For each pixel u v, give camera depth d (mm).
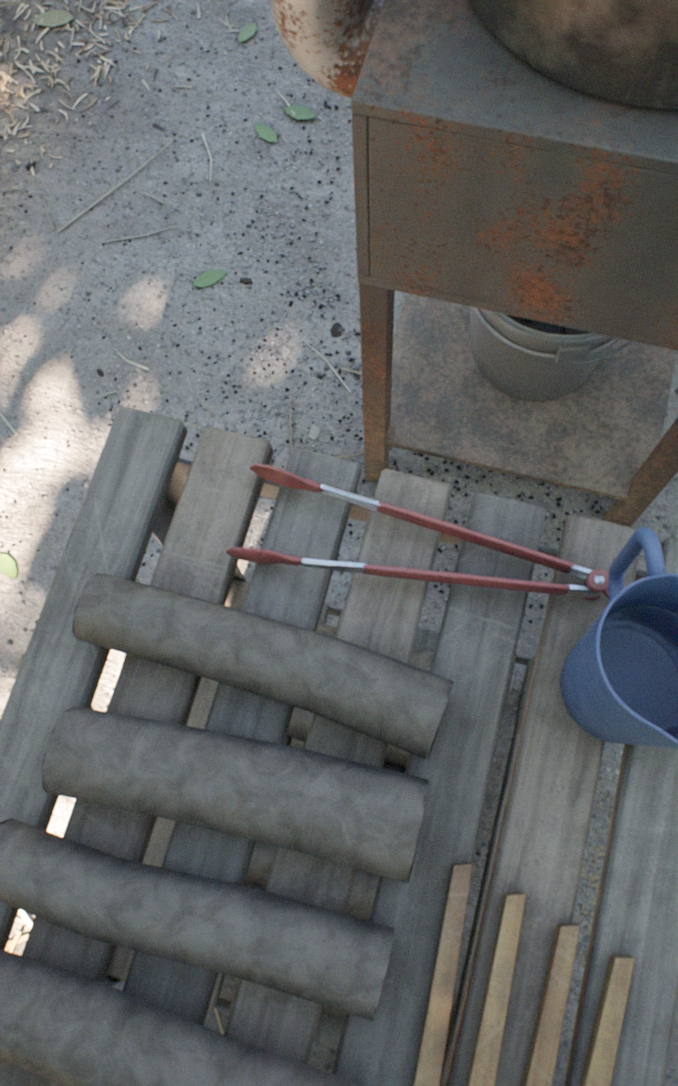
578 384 1107
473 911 1087
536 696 620
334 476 676
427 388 1135
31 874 554
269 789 551
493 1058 543
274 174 1428
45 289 1377
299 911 550
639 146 576
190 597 622
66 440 1298
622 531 654
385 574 636
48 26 1541
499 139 594
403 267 757
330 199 1407
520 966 569
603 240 659
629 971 555
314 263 1376
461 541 672
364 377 967
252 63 1497
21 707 632
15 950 1092
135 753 563
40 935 586
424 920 580
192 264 1380
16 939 1090
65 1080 522
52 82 1499
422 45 608
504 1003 552
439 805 601
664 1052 551
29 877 553
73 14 1547
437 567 1218
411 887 586
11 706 633
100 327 1352
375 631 639
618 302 723
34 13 1551
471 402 1127
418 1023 562
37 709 632
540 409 1120
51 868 556
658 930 572
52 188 1435
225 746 569
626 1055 552
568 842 590
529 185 626
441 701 572
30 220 1418
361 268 775
